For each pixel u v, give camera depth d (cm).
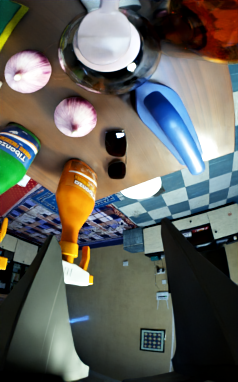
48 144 23.0
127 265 255.9
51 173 29.8
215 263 154.7
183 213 192.9
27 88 11.2
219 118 15.7
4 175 15.5
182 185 139.6
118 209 188.6
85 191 24.3
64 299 6.8
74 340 229.7
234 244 160.3
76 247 20.3
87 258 22.8
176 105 13.2
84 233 271.7
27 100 15.1
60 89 14.5
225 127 16.7
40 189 152.9
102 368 164.1
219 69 8.9
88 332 226.1
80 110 14.8
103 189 34.7
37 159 26.0
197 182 133.0
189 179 130.5
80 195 23.1
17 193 91.2
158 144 22.6
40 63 9.1
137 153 24.8
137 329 184.5
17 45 7.2
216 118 15.9
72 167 24.5
